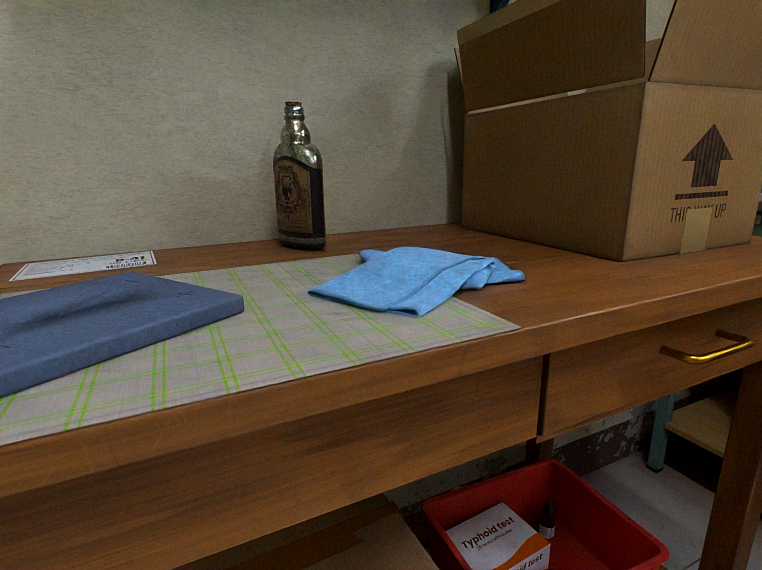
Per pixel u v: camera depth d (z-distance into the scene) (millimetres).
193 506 281
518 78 612
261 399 240
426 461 359
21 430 202
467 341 296
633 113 469
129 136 614
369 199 792
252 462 292
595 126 514
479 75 683
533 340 322
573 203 557
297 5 666
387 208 811
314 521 648
